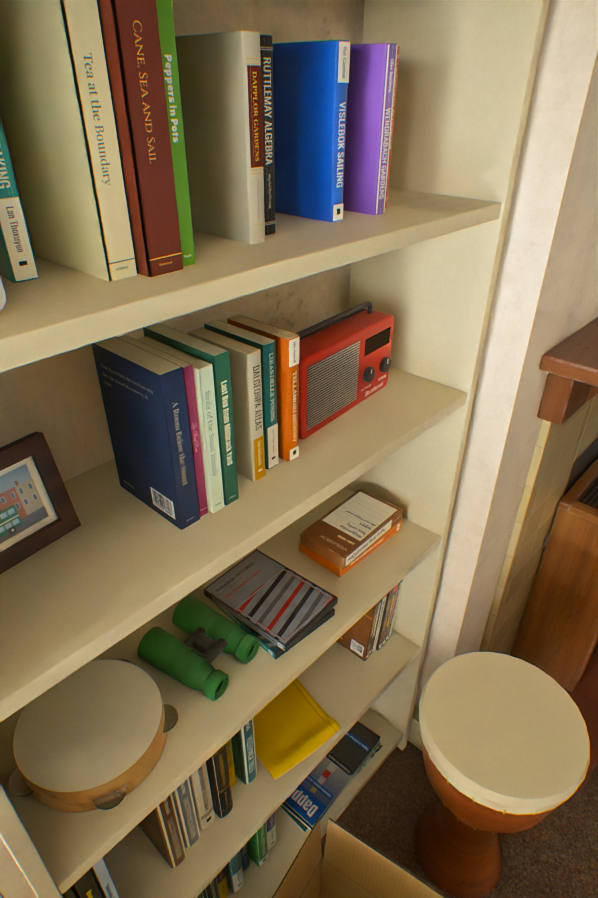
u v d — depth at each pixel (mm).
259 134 543
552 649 1680
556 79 750
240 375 681
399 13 798
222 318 886
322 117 635
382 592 1032
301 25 787
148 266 485
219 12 694
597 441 1597
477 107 779
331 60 600
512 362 955
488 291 877
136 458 680
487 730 1050
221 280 489
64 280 484
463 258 882
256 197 570
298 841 1319
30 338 386
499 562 1335
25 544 625
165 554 640
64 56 398
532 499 1257
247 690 859
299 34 791
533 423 1113
